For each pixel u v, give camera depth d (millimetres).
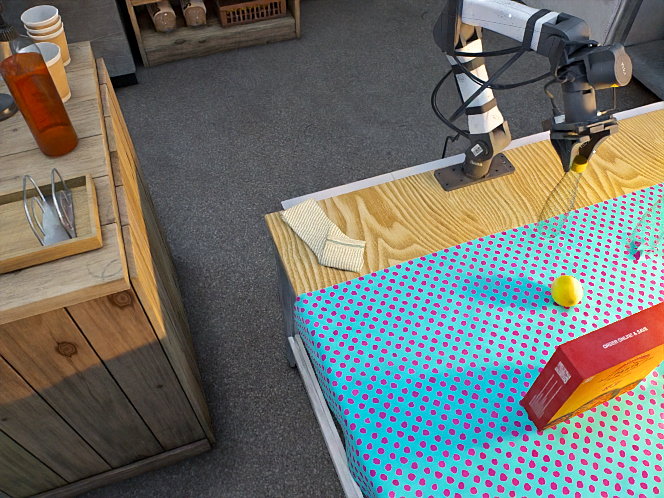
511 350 1051
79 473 1471
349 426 957
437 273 1165
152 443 1488
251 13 2917
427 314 1101
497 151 1241
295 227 1235
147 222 1415
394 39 3072
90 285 912
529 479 900
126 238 1023
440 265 1178
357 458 937
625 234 1239
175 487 1561
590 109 1002
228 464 1604
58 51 1179
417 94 2748
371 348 1052
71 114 1198
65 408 1205
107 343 1082
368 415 968
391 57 2956
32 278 919
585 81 989
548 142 1438
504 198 1307
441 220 1261
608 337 828
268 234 2162
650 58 2704
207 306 1949
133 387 1239
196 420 1477
